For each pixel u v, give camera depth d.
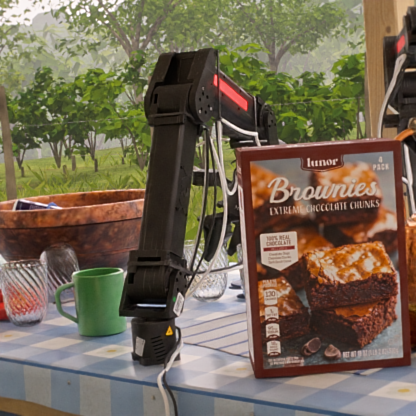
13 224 1.978
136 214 2.002
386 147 1.233
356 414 1.095
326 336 1.253
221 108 1.579
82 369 1.381
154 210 1.415
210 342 1.474
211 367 1.336
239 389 1.221
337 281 1.247
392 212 1.241
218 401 1.221
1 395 1.491
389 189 1.238
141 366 1.369
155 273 1.380
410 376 1.216
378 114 2.354
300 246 1.241
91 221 1.957
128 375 1.327
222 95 1.553
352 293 1.249
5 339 1.603
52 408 1.539
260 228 1.237
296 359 1.255
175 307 1.374
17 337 1.612
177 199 1.415
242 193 1.244
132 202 2.000
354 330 1.254
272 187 1.233
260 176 1.231
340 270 1.246
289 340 1.252
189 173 1.448
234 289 1.821
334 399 1.148
